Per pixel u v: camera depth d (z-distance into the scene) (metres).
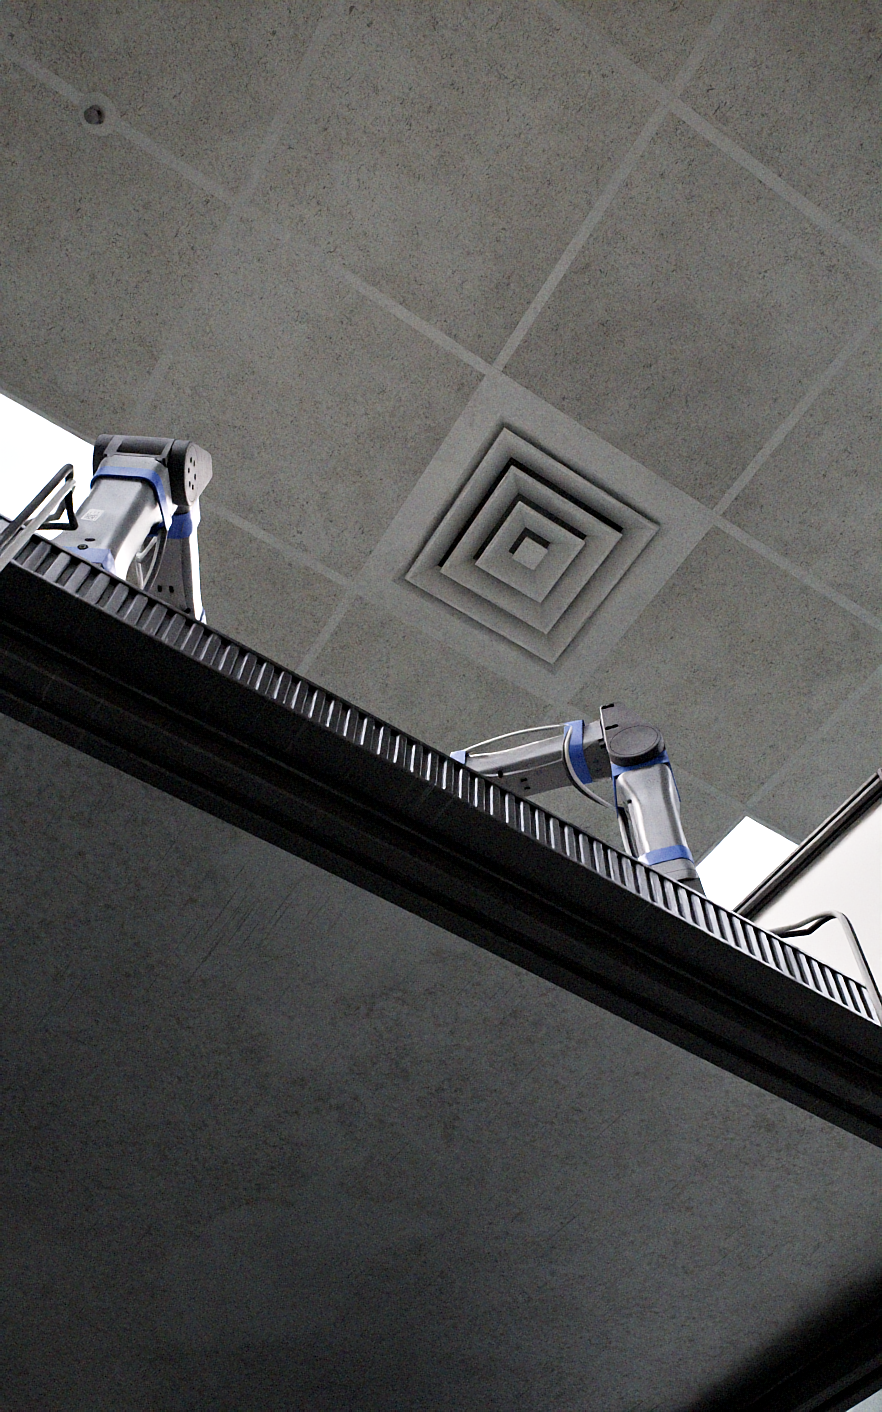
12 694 0.670
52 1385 1.142
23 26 2.145
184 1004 0.862
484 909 0.752
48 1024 0.875
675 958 0.823
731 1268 1.027
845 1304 1.052
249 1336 1.096
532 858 0.757
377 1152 0.950
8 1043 0.887
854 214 2.287
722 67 2.157
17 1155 0.958
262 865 0.789
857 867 1.433
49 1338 1.100
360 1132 0.937
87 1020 0.872
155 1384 1.141
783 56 2.147
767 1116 0.918
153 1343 1.104
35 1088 0.914
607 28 2.125
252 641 2.823
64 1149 0.953
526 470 2.741
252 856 0.785
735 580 2.714
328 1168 0.962
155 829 0.773
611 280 2.360
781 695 2.881
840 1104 0.856
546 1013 0.861
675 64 2.154
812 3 2.104
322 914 0.812
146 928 0.821
